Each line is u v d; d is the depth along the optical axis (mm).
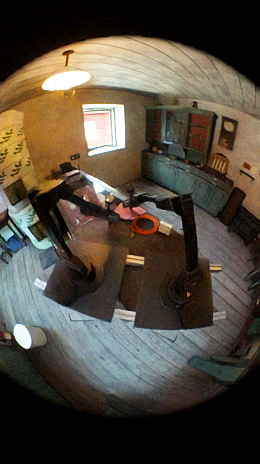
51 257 1602
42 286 468
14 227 1622
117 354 764
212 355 542
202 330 853
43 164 1483
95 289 472
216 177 1649
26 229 1341
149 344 844
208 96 745
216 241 1736
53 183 243
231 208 1718
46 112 904
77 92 917
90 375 509
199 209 2333
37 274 1385
